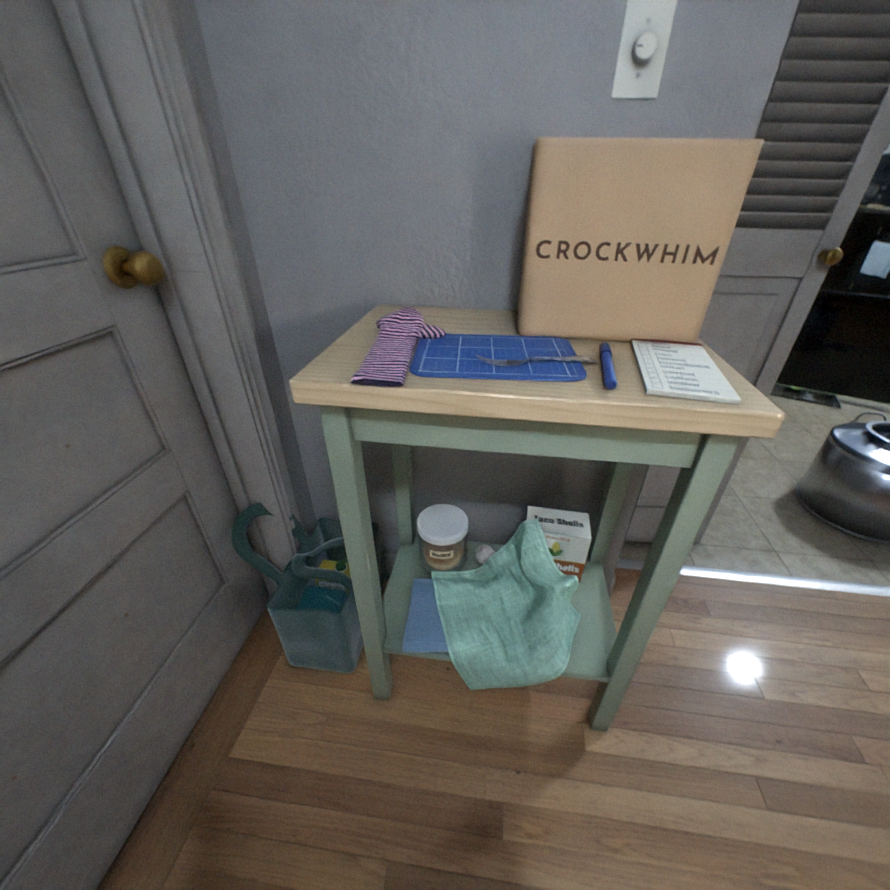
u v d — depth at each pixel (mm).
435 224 774
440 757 908
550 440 568
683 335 652
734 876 759
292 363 970
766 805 847
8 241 532
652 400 493
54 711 638
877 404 2428
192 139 648
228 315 772
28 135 538
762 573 1354
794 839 803
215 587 992
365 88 679
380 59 657
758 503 1653
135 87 595
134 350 713
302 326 917
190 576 905
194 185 668
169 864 760
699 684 1050
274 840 790
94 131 617
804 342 2381
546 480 1060
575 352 629
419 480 1112
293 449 1074
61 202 583
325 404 540
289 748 918
